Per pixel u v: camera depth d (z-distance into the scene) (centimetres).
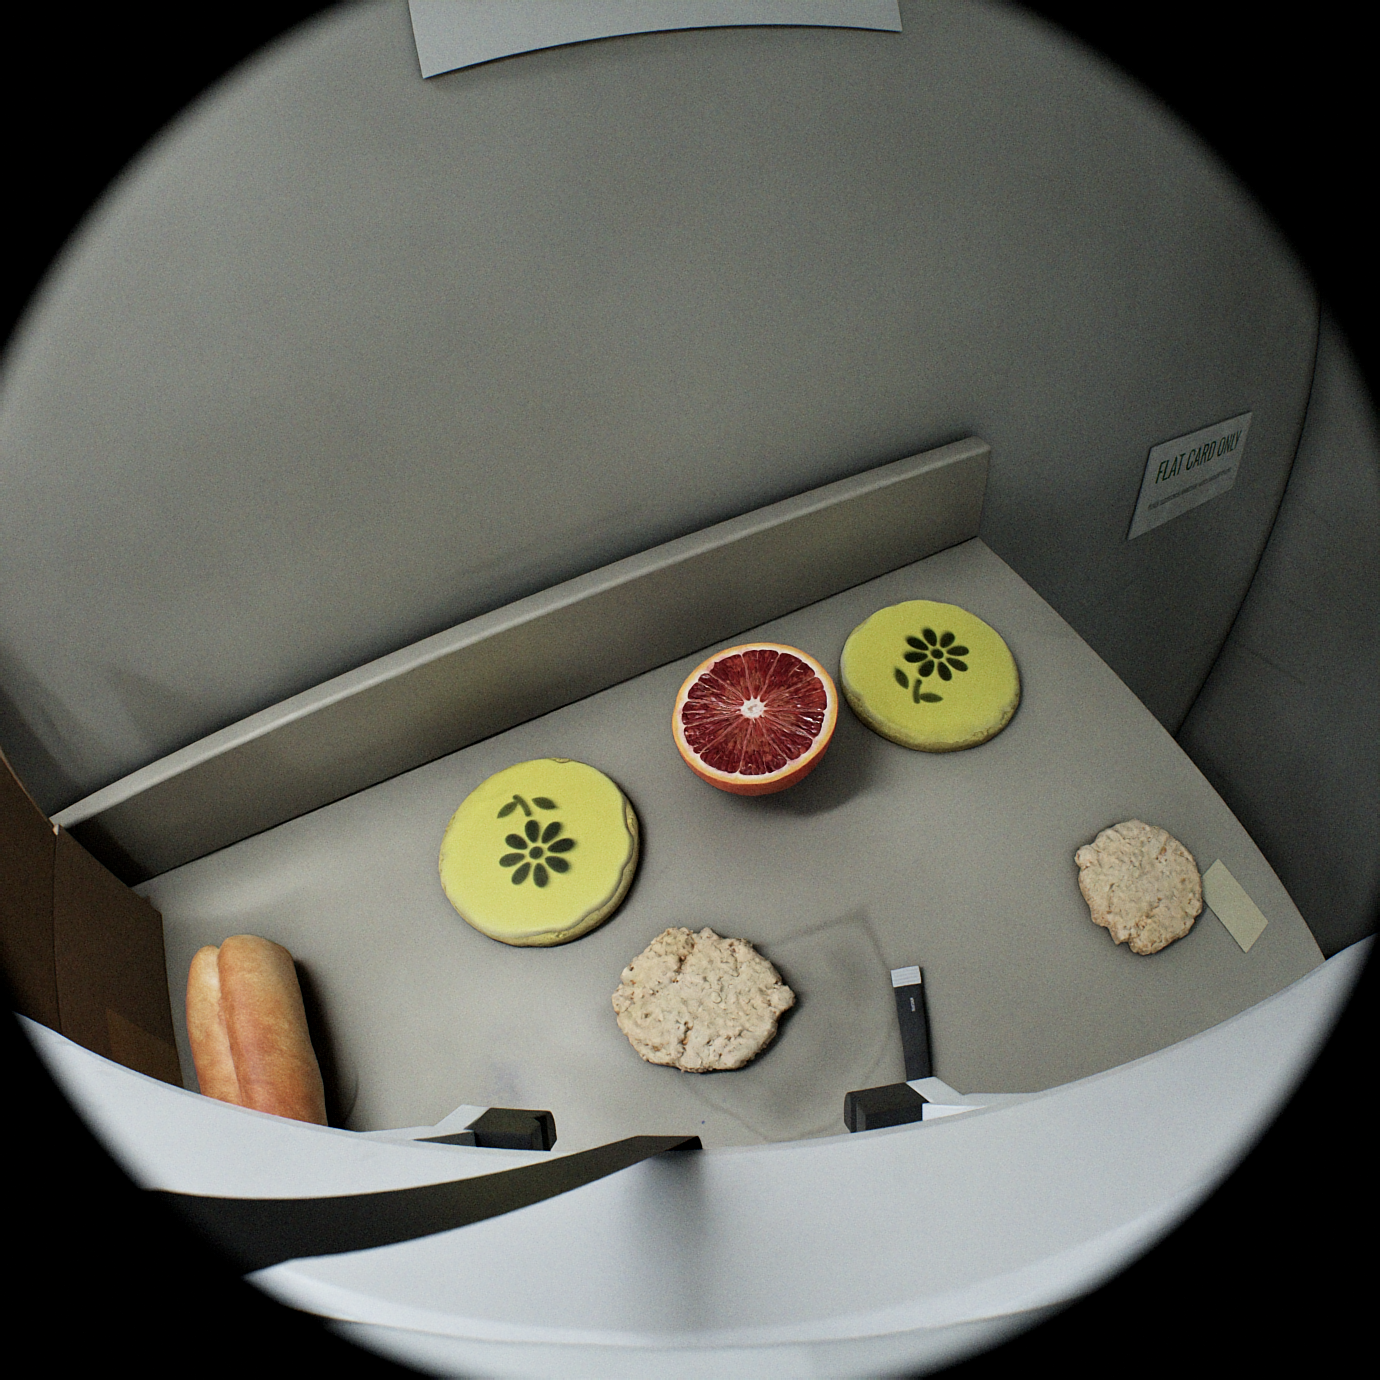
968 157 29.0
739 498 39.0
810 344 34.1
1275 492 70.3
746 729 33.9
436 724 38.1
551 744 39.7
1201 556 69.6
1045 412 43.8
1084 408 45.0
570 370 30.4
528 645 37.1
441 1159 5.4
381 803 38.3
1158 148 30.5
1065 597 60.6
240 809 35.9
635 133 23.9
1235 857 29.1
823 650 41.6
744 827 35.1
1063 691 37.5
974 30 23.0
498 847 34.7
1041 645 39.8
